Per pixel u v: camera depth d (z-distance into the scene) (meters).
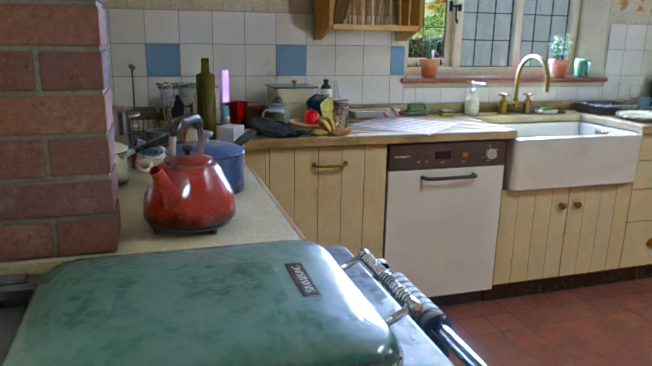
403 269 2.561
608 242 2.904
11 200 0.952
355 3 2.794
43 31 0.903
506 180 2.623
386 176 2.441
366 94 2.923
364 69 2.887
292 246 0.962
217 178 1.139
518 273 2.777
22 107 0.921
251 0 2.644
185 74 2.633
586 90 3.326
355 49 2.846
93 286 0.792
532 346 2.425
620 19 3.281
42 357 0.619
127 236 1.115
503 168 2.588
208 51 2.638
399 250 2.530
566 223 2.789
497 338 2.488
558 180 2.647
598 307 2.790
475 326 2.590
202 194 1.103
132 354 0.628
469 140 2.507
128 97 2.584
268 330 0.684
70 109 0.944
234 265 0.871
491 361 2.308
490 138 2.495
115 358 0.619
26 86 0.916
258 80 2.741
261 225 1.194
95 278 0.818
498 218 2.649
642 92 3.454
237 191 1.416
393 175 2.428
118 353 0.629
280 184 2.296
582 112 3.199
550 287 2.950
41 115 0.933
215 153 1.359
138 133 2.284
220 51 2.654
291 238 1.120
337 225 2.418
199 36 2.609
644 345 2.441
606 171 2.720
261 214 1.268
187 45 2.604
